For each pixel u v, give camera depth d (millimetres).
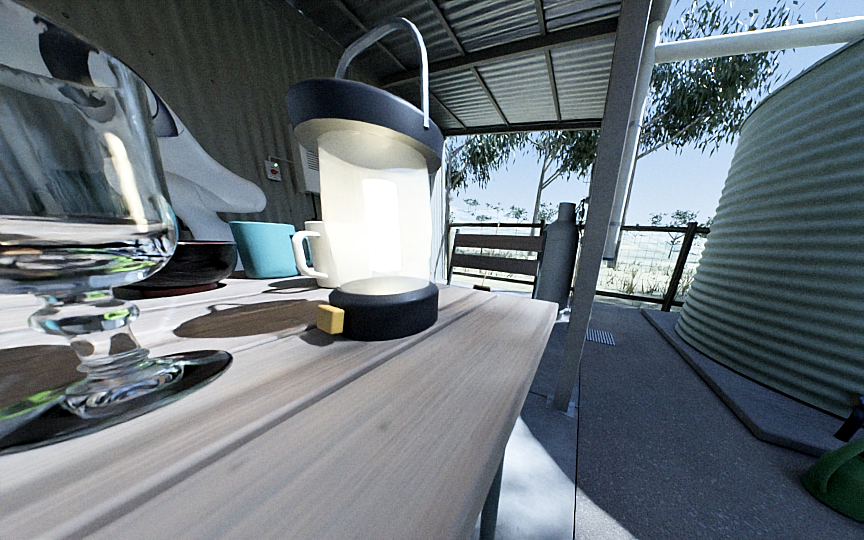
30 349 108
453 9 1347
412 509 53
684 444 792
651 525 545
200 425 72
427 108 118
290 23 1497
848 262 827
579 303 792
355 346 136
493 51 1589
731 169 1435
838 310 855
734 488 637
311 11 1487
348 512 52
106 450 61
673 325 1980
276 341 135
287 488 56
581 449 767
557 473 678
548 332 189
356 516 51
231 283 285
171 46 1088
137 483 54
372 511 52
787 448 778
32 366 95
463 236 857
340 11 1457
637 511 577
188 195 509
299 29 1550
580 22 1296
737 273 1230
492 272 5476
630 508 584
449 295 276
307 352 125
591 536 522
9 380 85
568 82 1837
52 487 51
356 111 99
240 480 57
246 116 1397
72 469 55
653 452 758
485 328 176
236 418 76
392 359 124
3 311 155
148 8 1001
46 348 110
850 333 831
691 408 985
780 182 1044
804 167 949
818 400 913
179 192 499
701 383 1182
